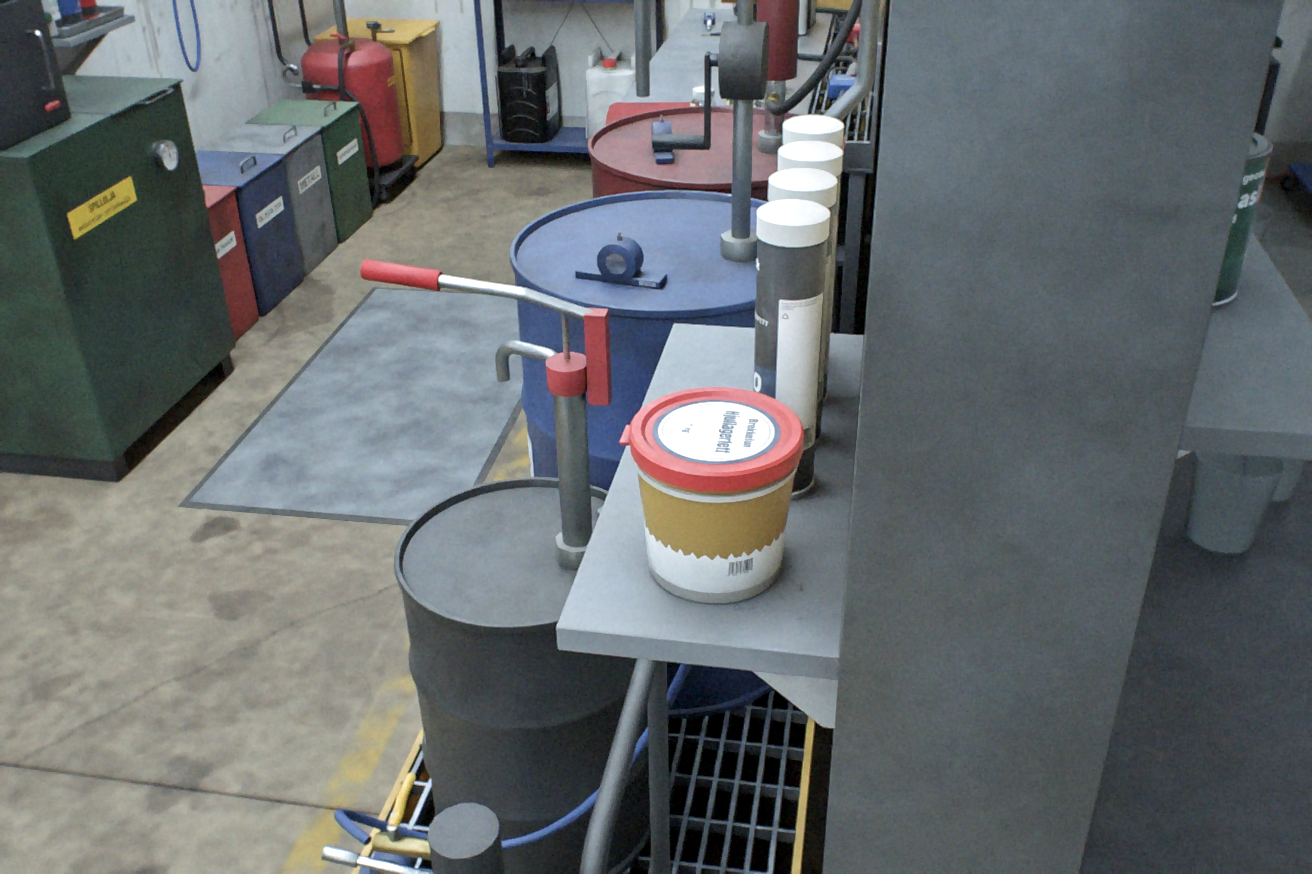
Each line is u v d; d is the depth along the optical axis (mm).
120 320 3374
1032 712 696
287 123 4786
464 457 3529
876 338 597
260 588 3019
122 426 3421
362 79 5165
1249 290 1032
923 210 561
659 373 1177
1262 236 4913
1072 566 643
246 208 4211
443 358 4078
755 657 834
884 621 683
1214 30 501
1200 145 525
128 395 3438
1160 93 517
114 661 2793
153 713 2643
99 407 3311
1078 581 647
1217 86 512
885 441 625
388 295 4533
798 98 2456
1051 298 571
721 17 4428
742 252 2140
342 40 5225
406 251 4922
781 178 948
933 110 537
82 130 3150
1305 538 1605
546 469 2250
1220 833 1187
